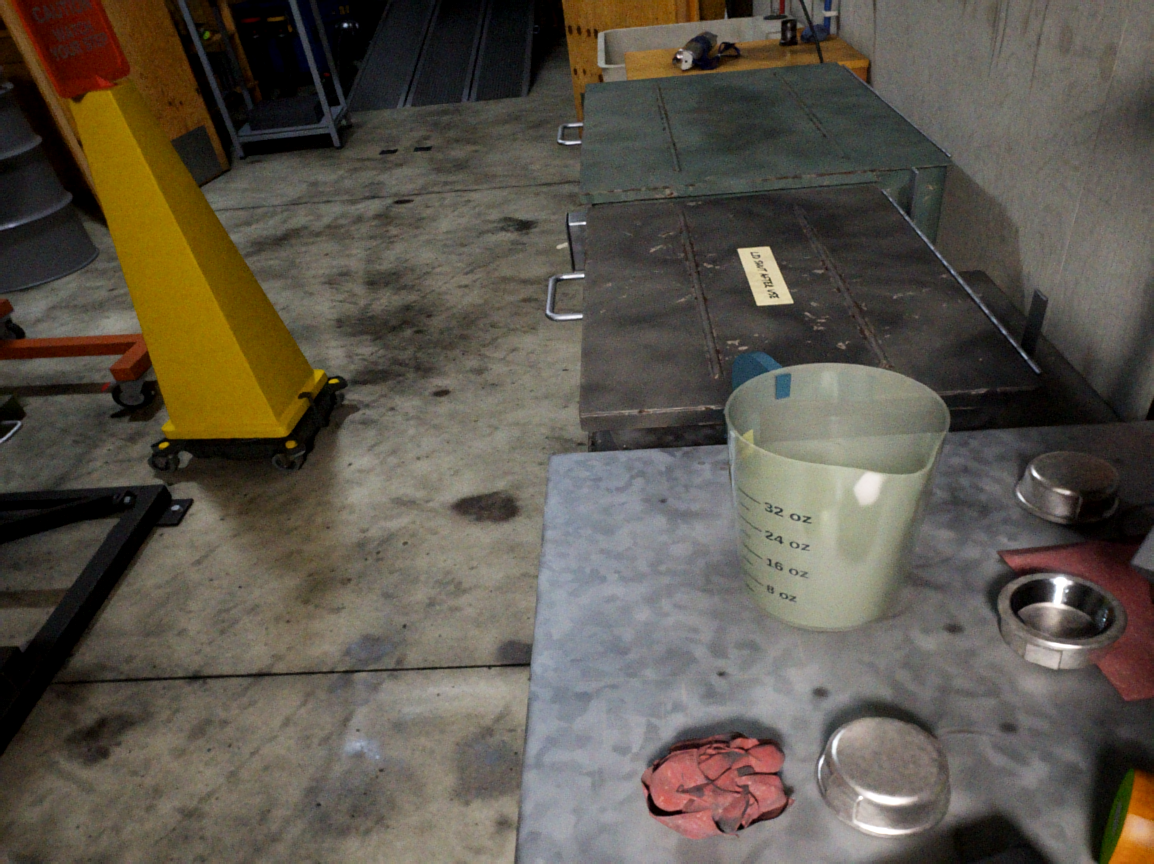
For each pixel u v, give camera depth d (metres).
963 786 0.462
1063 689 0.507
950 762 0.474
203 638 1.760
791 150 1.409
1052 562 0.589
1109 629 0.499
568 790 0.481
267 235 3.800
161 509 2.116
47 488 2.273
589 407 0.804
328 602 1.815
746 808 0.432
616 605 0.596
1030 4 1.179
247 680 1.655
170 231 1.906
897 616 0.565
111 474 2.302
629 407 0.798
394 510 2.060
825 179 1.302
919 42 1.624
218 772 1.486
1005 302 1.226
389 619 1.757
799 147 1.419
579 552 0.645
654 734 0.506
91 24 1.765
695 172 1.358
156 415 2.547
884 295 0.942
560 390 2.459
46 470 2.348
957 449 0.709
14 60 4.042
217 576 1.917
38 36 1.620
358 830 1.372
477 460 2.204
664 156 1.444
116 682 1.681
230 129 4.817
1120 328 1.030
